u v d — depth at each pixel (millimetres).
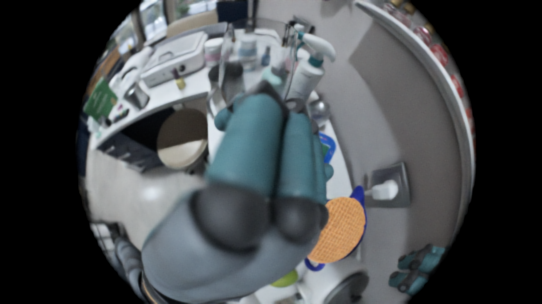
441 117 55
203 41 271
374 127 210
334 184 281
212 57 235
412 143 126
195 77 296
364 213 146
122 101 202
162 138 473
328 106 248
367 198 248
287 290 173
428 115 82
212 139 255
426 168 97
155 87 257
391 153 177
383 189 163
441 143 63
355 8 101
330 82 304
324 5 167
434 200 69
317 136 68
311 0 188
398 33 59
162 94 256
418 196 109
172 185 805
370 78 181
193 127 526
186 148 492
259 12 666
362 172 262
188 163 492
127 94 157
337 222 128
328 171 96
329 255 115
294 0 251
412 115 116
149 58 240
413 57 66
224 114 57
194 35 273
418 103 97
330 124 334
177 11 769
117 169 597
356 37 159
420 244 64
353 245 120
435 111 65
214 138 257
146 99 229
